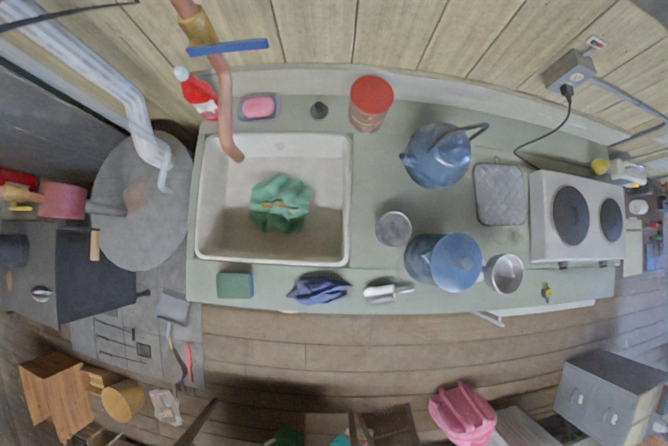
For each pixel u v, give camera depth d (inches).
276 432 57.26
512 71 18.88
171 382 55.04
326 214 32.11
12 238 27.10
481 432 40.79
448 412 49.88
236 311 60.04
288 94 26.24
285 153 31.55
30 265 30.17
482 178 25.19
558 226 21.93
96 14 11.83
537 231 23.68
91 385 57.79
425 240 21.54
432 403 55.26
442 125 21.18
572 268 24.93
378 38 18.05
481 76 20.81
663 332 57.10
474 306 24.87
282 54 20.57
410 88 23.75
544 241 22.50
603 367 47.35
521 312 26.82
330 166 32.45
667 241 59.47
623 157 28.96
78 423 49.35
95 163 44.39
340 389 58.67
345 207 26.75
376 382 58.70
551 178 22.63
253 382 58.90
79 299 35.79
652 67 10.75
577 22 10.88
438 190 25.26
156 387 58.76
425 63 20.52
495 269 21.07
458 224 25.38
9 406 57.17
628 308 58.41
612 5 8.14
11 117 19.28
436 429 57.62
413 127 26.01
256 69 21.65
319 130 26.05
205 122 26.26
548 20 11.89
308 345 59.41
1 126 20.39
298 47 19.62
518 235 25.25
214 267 25.33
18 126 22.01
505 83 20.95
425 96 24.87
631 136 21.80
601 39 11.09
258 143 28.13
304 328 59.71
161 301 59.86
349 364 59.05
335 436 57.83
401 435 57.64
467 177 25.66
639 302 58.40
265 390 58.75
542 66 16.97
